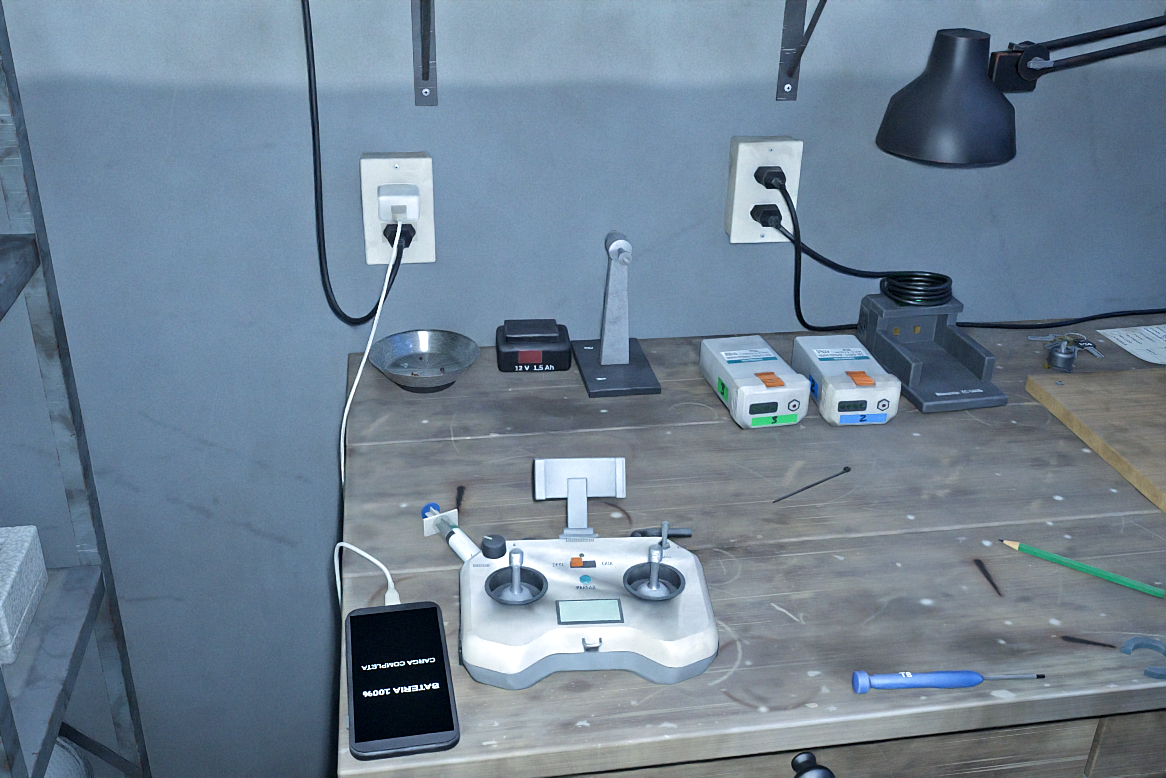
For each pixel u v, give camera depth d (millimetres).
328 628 1496
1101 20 1305
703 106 1270
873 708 814
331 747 1585
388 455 1111
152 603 1433
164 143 1188
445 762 759
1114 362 1348
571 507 927
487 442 1139
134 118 1172
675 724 795
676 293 1366
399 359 1271
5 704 1005
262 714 1540
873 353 1311
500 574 871
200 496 1378
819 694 826
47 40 1126
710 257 1353
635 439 1152
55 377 1270
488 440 1143
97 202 1203
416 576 939
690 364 1312
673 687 828
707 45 1240
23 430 1302
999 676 838
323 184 1236
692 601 844
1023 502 1065
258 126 1197
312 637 1498
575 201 1293
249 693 1520
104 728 1505
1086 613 919
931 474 1106
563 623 816
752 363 1212
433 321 1329
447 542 971
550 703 810
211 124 1188
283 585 1454
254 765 1576
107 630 1427
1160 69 1345
